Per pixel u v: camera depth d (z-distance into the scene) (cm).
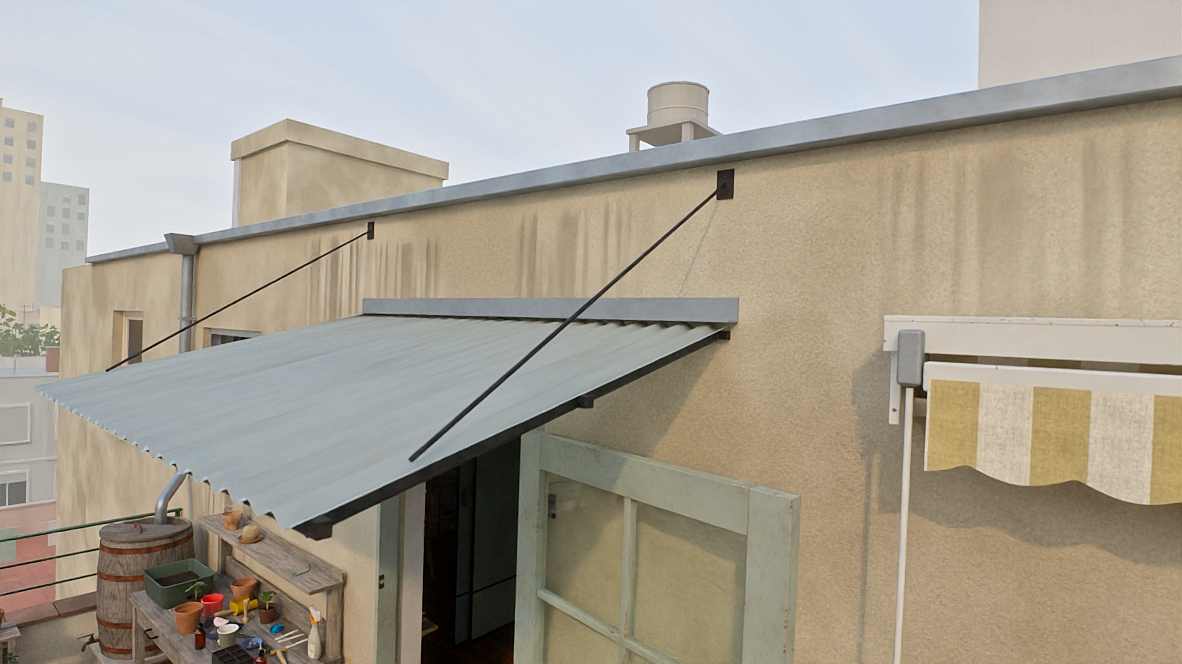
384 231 275.1
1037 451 104.6
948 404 113.4
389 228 272.6
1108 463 98.1
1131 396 96.6
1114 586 114.3
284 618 320.8
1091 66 148.8
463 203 240.1
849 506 146.1
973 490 129.8
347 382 152.1
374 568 275.3
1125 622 113.0
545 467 193.6
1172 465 93.0
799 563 153.5
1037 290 123.4
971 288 130.9
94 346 607.4
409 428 111.7
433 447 98.4
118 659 359.0
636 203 187.6
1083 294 118.5
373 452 98.9
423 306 254.8
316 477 91.3
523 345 169.0
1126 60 144.4
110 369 206.6
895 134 138.8
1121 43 145.1
